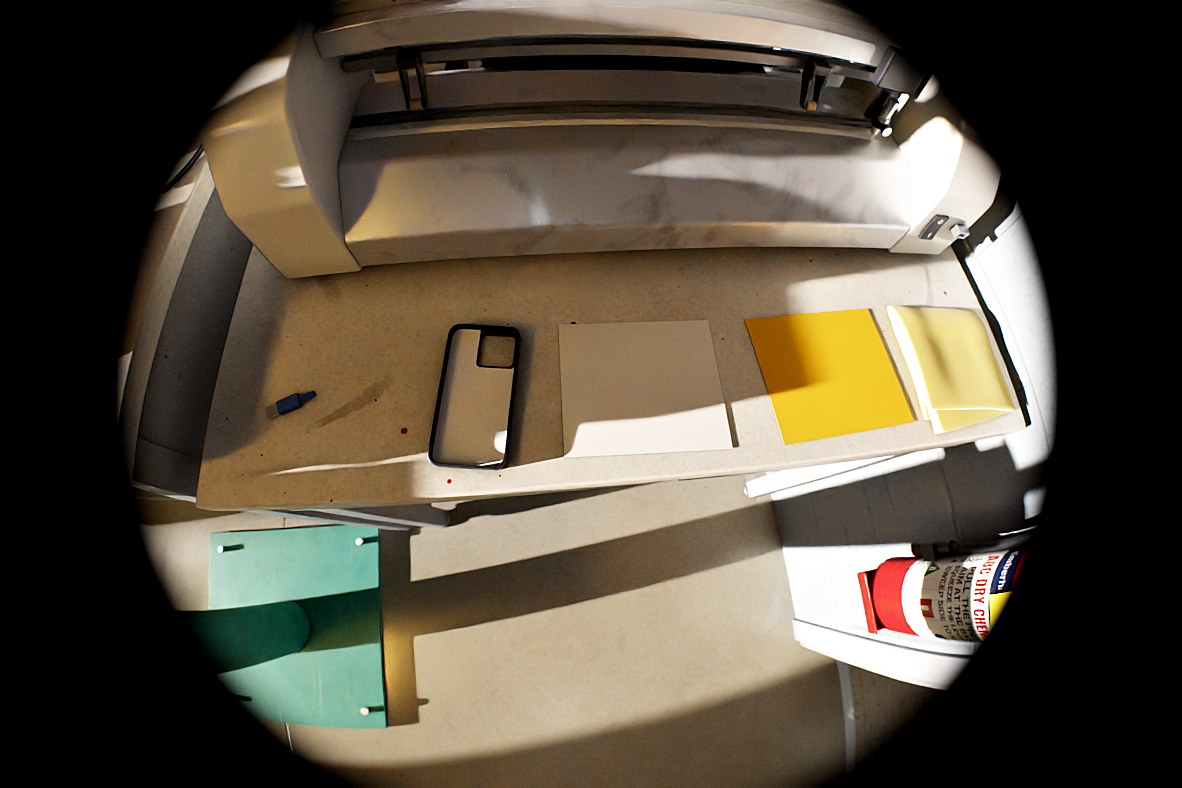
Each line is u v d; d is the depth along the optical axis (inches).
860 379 17.44
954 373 17.53
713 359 17.40
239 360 16.33
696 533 44.89
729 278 19.05
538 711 37.75
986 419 16.91
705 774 35.95
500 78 17.60
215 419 15.33
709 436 16.15
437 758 35.42
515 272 18.55
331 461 15.06
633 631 40.98
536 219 16.46
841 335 18.21
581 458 15.62
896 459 27.88
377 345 16.90
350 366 16.50
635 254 19.27
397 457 15.27
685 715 38.14
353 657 37.99
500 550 43.25
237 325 16.93
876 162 17.12
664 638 40.84
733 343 17.79
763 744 37.13
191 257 16.32
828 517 36.29
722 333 17.94
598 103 17.40
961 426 16.58
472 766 35.38
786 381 17.20
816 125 17.66
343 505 15.09
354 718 35.78
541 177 16.08
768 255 19.71
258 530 42.20
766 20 13.55
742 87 18.37
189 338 16.32
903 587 21.24
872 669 29.68
